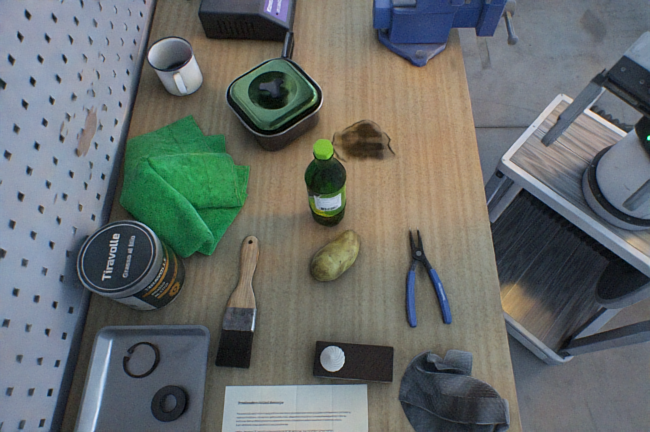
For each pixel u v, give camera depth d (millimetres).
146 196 730
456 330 704
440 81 909
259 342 696
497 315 713
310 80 815
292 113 769
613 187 783
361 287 732
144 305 677
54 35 612
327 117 872
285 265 748
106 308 718
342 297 726
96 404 653
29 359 556
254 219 783
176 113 876
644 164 742
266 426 647
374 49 944
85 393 634
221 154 799
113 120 763
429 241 765
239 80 795
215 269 745
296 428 646
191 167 765
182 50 879
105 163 736
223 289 731
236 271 744
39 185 576
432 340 697
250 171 822
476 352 690
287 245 763
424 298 725
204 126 863
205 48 945
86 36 687
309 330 704
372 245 763
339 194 655
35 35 575
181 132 852
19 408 540
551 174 873
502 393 665
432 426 643
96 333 702
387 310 717
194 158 772
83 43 679
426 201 797
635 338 1032
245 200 798
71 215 642
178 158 764
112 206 793
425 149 842
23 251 547
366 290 730
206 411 656
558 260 1511
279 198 799
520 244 1535
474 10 869
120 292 603
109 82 752
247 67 924
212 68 923
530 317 1432
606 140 906
